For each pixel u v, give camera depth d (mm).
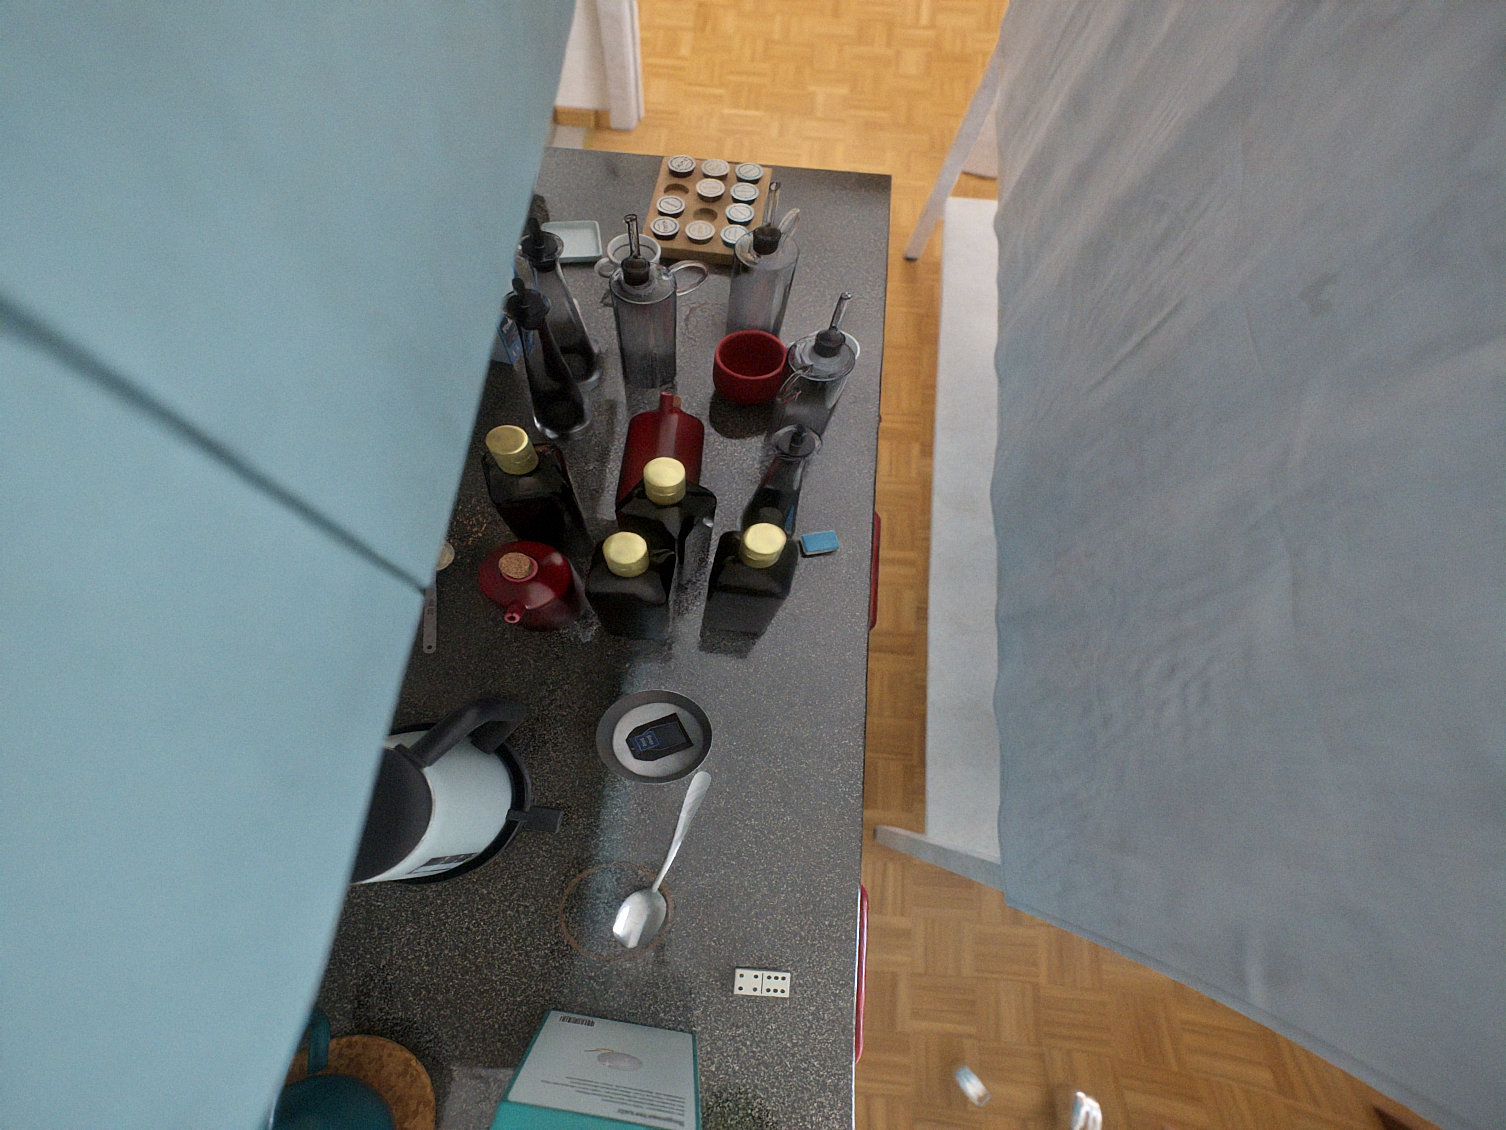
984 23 2533
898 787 1667
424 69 264
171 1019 197
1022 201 1203
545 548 727
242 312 181
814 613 854
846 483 914
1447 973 434
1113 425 810
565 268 1011
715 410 943
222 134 171
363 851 548
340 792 267
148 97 154
